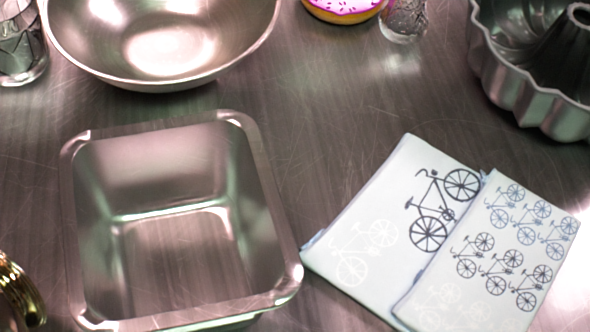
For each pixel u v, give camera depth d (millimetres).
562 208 558
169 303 483
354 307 487
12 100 635
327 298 493
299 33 729
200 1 745
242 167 519
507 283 486
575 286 496
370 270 501
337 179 584
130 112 633
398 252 517
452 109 651
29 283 419
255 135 498
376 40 724
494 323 459
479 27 603
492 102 659
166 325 377
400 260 512
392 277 498
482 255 510
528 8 753
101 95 648
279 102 652
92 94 648
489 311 468
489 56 597
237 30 702
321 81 675
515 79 576
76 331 458
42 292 481
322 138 619
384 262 508
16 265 419
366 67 692
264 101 652
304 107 648
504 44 719
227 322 407
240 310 388
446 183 572
